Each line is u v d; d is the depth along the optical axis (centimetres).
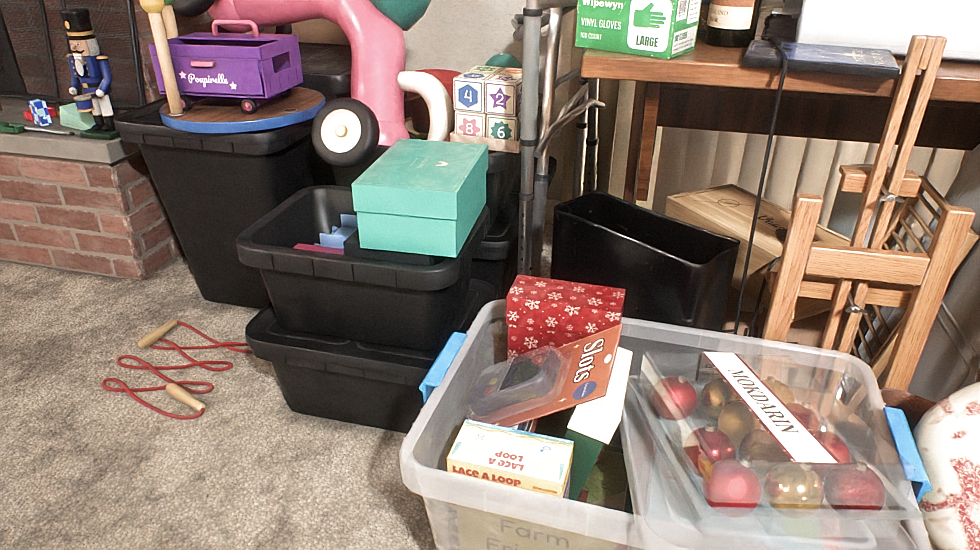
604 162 195.2
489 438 88.3
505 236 153.4
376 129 142.0
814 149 179.7
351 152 141.7
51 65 179.4
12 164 176.8
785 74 88.9
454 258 112.6
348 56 194.5
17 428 133.0
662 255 107.2
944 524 78.0
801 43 99.3
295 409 136.7
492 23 195.3
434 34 201.1
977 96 87.4
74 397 141.4
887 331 132.0
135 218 178.6
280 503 117.0
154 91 187.6
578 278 123.0
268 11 162.6
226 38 147.0
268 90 141.3
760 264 121.1
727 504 69.2
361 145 141.2
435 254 110.9
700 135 185.5
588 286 103.6
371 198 107.9
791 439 70.9
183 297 177.3
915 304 98.8
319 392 131.7
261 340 125.1
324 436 131.6
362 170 152.4
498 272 157.7
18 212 184.3
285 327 127.4
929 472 80.3
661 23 94.1
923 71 86.7
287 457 126.6
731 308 132.9
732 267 110.8
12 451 127.5
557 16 133.1
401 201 107.1
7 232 189.3
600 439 87.6
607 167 195.6
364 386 127.4
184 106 146.3
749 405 77.8
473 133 145.0
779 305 103.5
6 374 147.9
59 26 183.5
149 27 182.8
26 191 179.8
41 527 112.2
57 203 179.0
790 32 116.1
